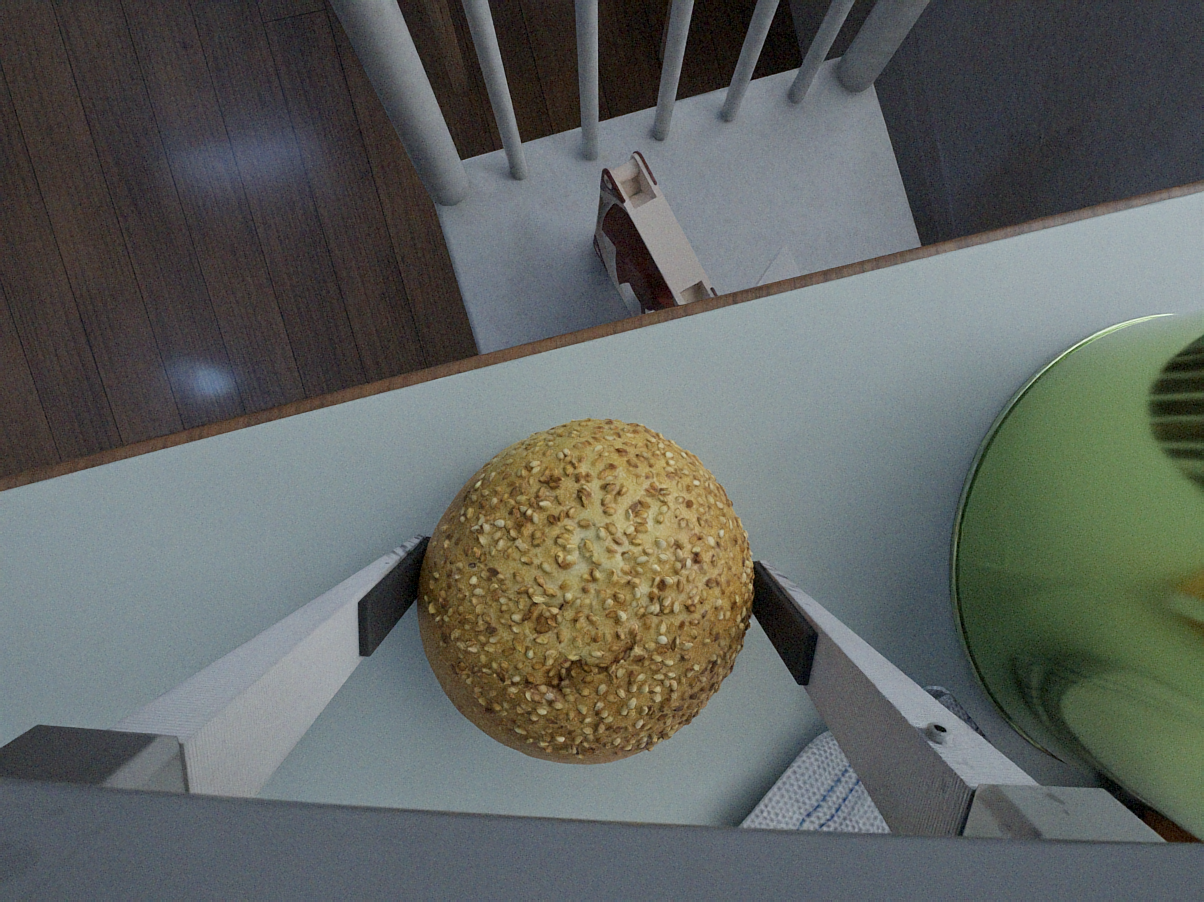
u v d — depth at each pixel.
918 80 0.637
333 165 0.795
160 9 0.757
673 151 0.395
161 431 0.799
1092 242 0.123
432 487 0.113
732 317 0.116
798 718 0.125
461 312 0.827
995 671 0.118
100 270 0.775
